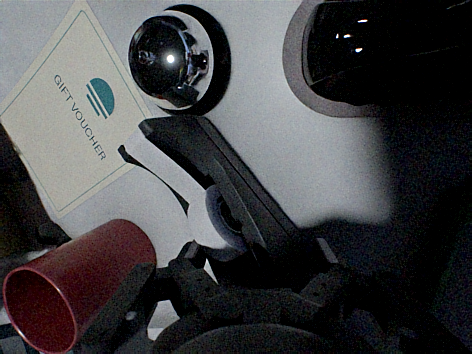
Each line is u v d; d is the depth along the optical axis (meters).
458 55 0.137
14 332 0.465
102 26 0.239
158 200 0.269
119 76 0.246
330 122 0.185
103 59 0.248
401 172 0.176
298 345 0.066
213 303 0.108
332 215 0.203
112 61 0.244
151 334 0.302
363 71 0.153
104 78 0.253
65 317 0.261
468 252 0.175
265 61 0.192
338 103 0.170
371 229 0.194
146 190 0.272
